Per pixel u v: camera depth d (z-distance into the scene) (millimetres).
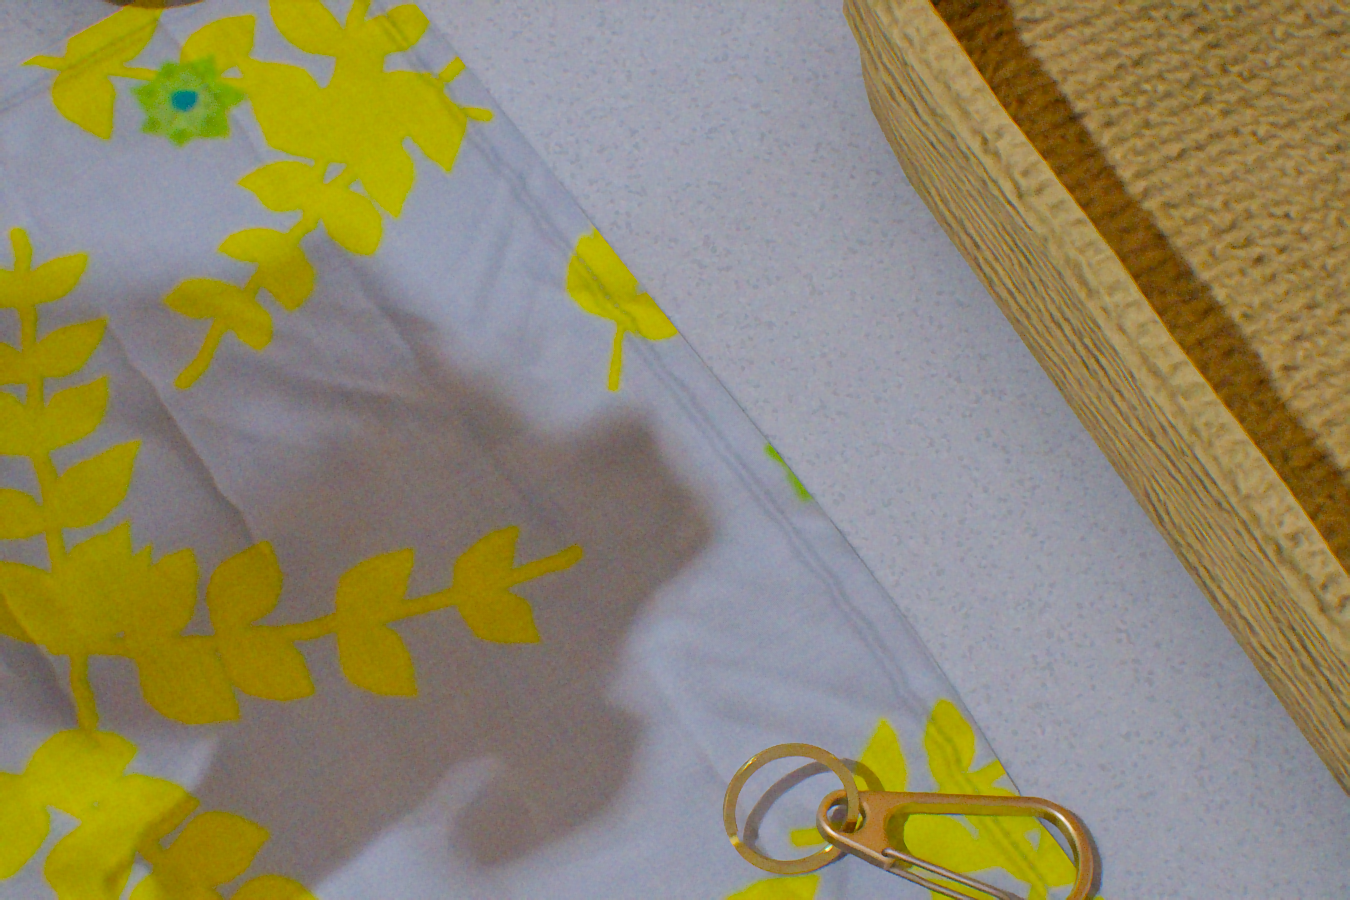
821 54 832
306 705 749
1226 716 753
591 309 797
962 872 734
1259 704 754
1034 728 751
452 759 744
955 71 729
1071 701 754
